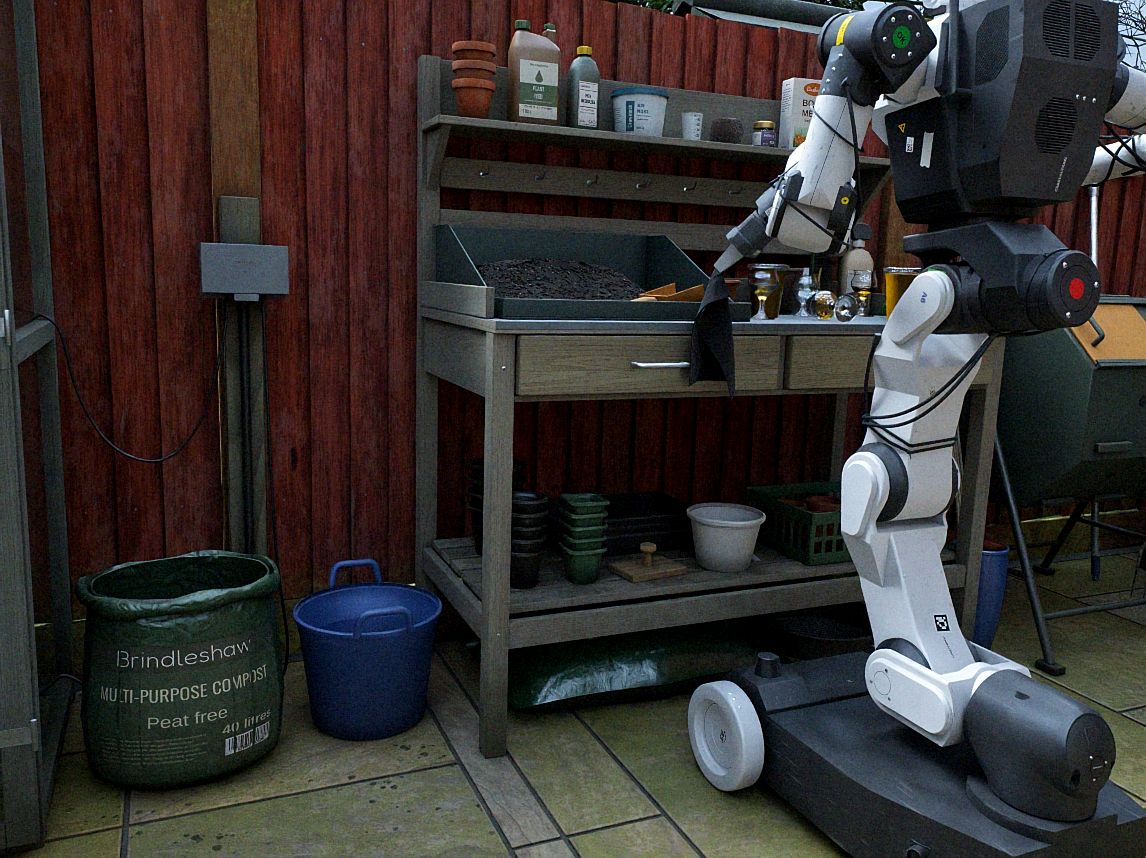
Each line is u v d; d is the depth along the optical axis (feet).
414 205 7.434
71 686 6.611
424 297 7.166
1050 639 8.563
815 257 8.550
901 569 5.419
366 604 7.036
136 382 6.841
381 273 7.426
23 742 4.901
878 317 8.014
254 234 6.728
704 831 5.437
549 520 7.405
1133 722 7.004
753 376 6.420
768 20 15.358
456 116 6.674
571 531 6.586
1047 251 4.667
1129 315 8.185
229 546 7.184
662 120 7.451
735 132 7.768
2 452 4.646
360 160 7.196
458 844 5.240
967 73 4.651
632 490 8.633
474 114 6.892
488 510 5.892
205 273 6.320
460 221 7.305
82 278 6.596
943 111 4.696
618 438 8.506
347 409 7.503
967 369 4.928
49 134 6.360
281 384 7.241
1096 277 4.557
